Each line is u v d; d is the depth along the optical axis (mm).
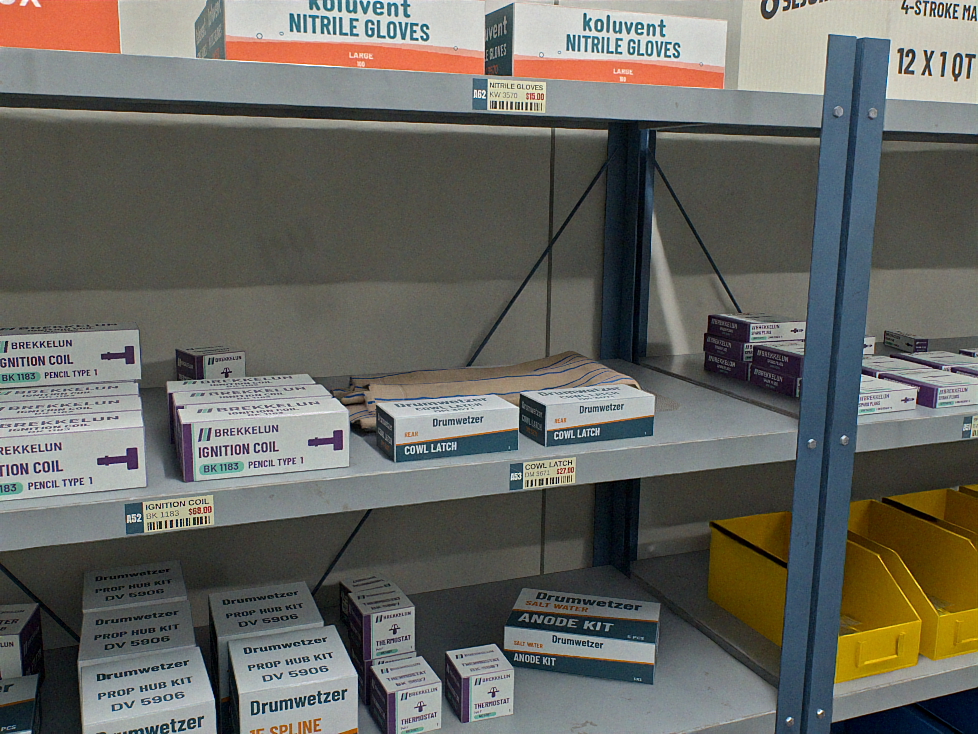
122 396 938
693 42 951
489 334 1393
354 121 1281
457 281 1376
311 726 934
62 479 801
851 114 1016
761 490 1654
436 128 1325
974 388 1185
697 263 1523
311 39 819
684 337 1539
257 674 939
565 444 979
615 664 1177
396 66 851
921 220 1680
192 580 1310
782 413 1154
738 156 1516
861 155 1018
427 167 1330
